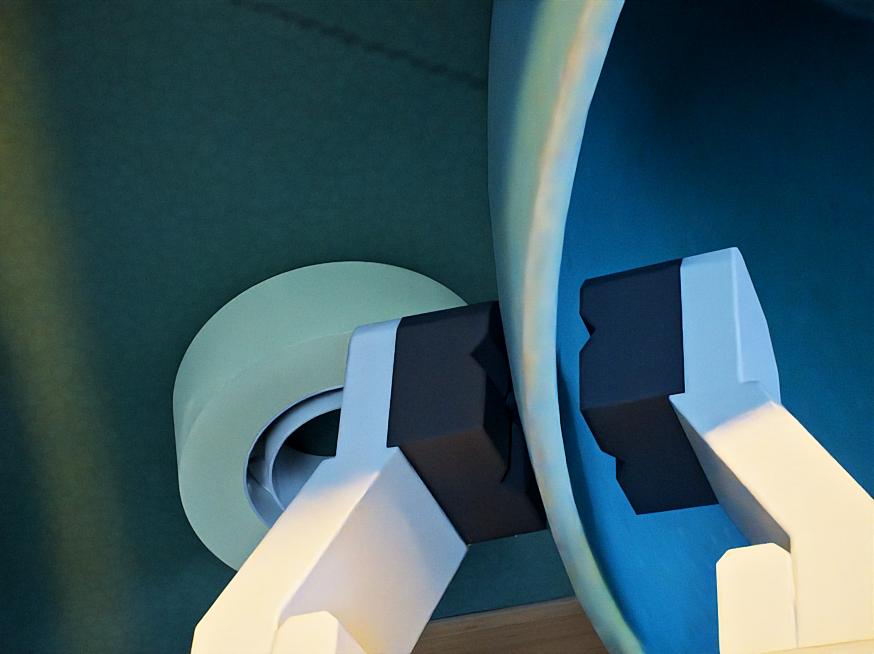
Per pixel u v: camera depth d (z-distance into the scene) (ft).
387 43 0.805
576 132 0.382
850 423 0.733
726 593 0.421
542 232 0.397
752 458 0.445
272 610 0.472
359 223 0.863
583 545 0.466
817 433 0.719
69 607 0.989
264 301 0.860
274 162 0.833
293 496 0.907
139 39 0.782
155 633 1.014
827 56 0.809
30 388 0.890
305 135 0.827
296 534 0.489
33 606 0.983
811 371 0.737
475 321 0.518
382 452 0.498
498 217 0.445
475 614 1.057
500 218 0.440
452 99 0.829
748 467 0.444
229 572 0.994
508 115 0.424
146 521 0.959
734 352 0.472
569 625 1.071
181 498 0.871
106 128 0.807
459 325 0.519
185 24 0.782
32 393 0.892
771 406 0.455
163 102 0.804
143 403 0.909
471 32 0.809
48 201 0.825
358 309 0.841
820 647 0.382
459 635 1.059
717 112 0.757
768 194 0.767
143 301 0.869
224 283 0.871
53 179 0.818
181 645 1.024
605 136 0.676
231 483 0.870
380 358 0.523
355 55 0.806
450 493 0.518
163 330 0.882
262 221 0.853
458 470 0.508
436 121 0.835
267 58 0.799
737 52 0.775
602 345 0.493
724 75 0.766
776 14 0.797
